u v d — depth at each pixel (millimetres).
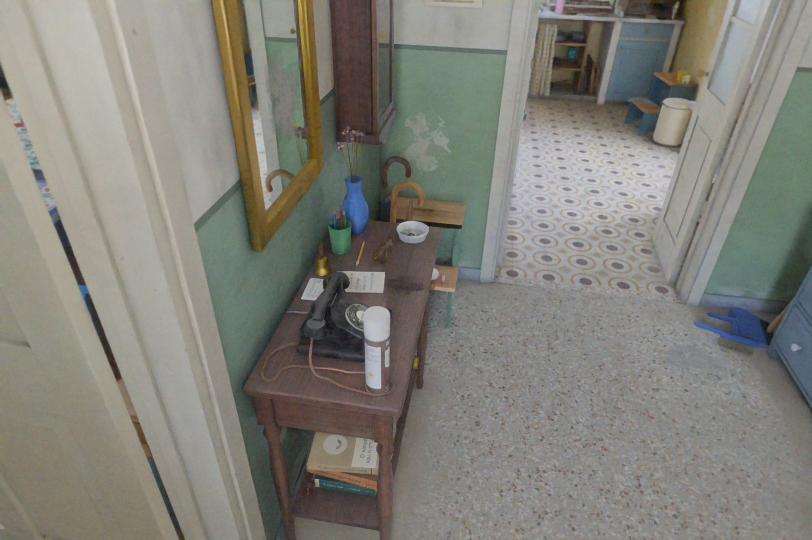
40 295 903
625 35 5319
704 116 2701
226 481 1228
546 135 4891
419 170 2626
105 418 1070
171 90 852
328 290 1315
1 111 748
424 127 2501
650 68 5453
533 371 2354
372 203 2556
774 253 2562
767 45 2185
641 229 3450
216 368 1089
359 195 1745
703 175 2610
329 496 1629
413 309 1478
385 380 1198
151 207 834
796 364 2236
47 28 688
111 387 1050
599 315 2695
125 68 734
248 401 1306
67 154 774
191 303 964
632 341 2535
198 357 1035
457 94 2393
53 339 963
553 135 4895
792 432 2103
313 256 1707
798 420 2154
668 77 4840
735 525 1774
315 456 1613
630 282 2946
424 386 2265
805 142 2266
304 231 1590
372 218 2596
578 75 5796
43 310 924
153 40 794
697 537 1737
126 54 724
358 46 1645
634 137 4897
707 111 2669
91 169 798
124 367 1043
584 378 2325
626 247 3258
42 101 733
